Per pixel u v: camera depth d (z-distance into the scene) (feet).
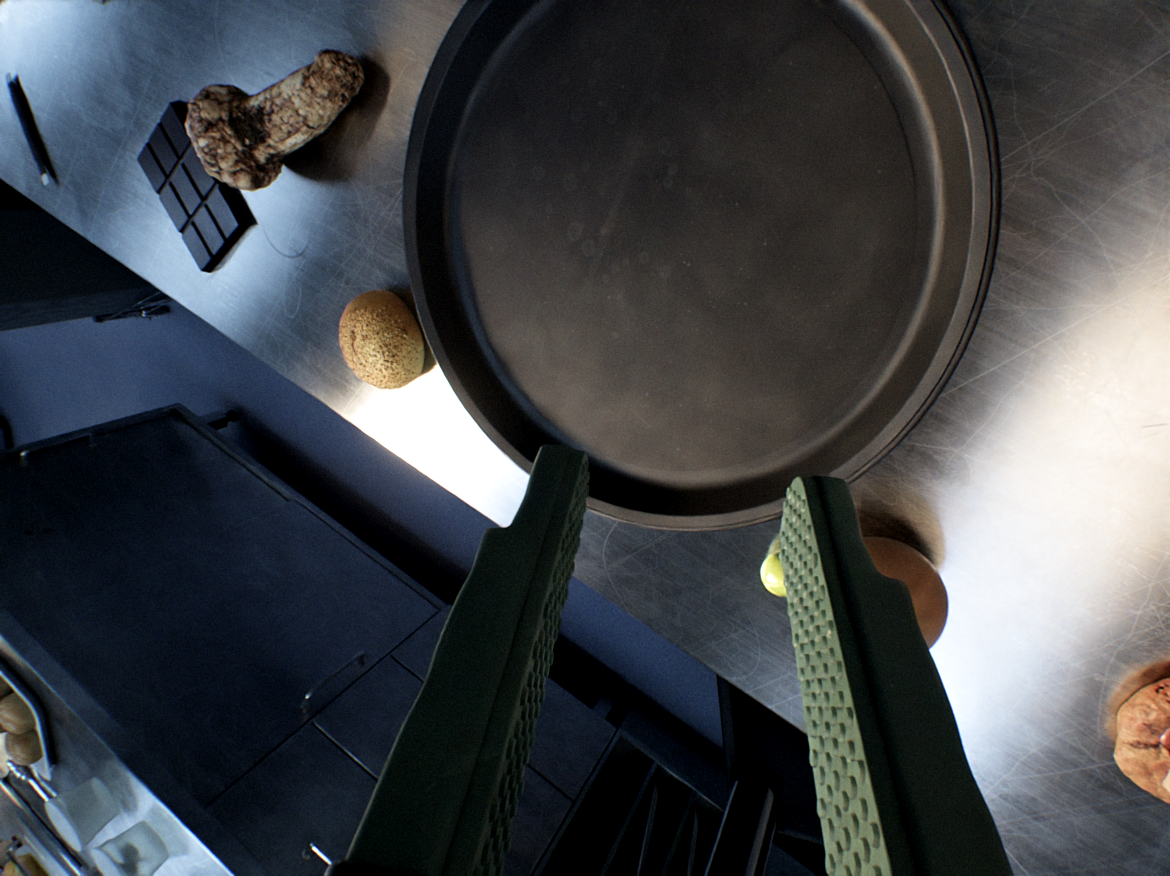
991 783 1.248
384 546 6.536
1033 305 0.973
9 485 5.092
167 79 1.674
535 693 0.352
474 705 0.292
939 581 1.063
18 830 5.119
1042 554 1.077
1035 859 1.256
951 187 0.946
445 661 0.313
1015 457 1.050
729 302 1.175
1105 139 0.873
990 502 1.089
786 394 1.180
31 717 3.953
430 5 1.268
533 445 1.446
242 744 4.061
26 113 2.020
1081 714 1.129
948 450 1.093
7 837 6.078
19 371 9.113
